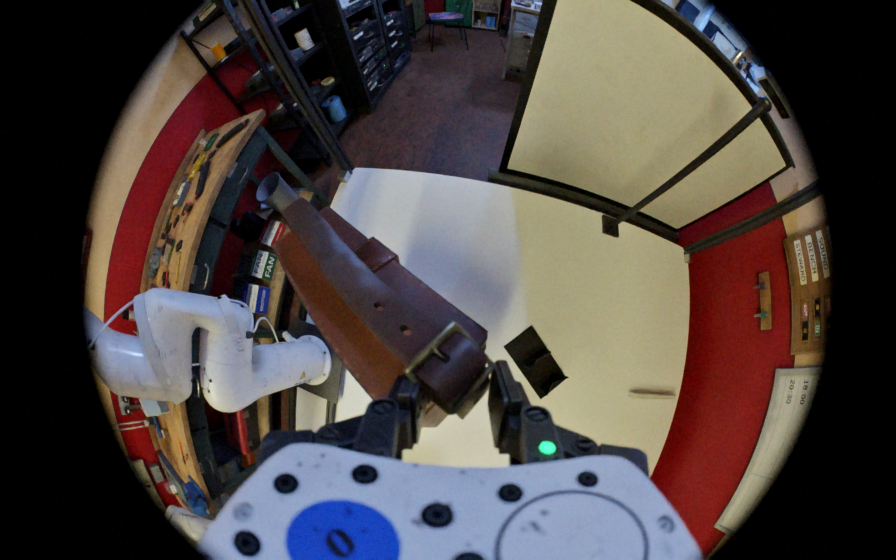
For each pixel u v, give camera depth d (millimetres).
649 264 553
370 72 1272
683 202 510
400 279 168
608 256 555
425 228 562
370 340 138
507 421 77
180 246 422
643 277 545
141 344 71
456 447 460
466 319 149
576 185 670
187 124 399
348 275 138
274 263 1099
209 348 174
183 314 136
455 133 1526
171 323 117
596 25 169
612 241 564
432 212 571
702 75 125
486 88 1664
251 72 633
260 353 288
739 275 358
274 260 1095
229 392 183
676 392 470
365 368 127
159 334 97
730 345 358
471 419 475
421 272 541
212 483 319
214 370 172
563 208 579
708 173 340
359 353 132
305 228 149
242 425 761
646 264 553
